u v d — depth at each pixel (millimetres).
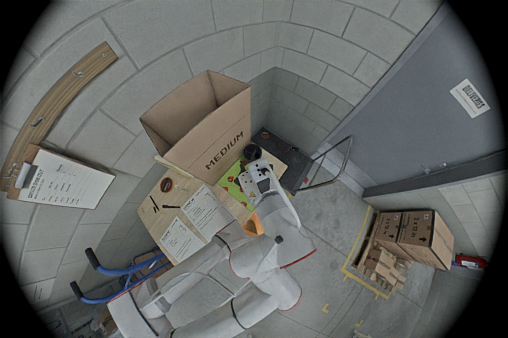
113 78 202
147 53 237
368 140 913
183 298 971
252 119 1311
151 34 201
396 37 206
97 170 263
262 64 764
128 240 626
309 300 929
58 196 146
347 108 762
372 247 997
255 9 357
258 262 182
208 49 397
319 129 1167
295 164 1403
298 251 151
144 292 156
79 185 212
